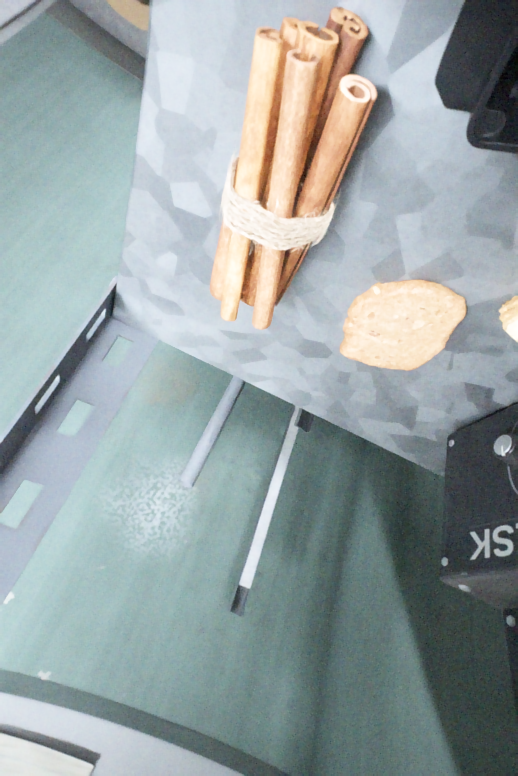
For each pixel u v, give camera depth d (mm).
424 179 163
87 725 520
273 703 586
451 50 109
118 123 957
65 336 704
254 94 131
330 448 784
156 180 197
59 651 534
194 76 159
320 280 213
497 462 227
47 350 684
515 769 372
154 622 576
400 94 146
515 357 217
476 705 406
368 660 547
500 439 215
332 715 570
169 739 537
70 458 245
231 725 561
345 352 240
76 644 541
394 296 201
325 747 562
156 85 166
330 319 232
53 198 813
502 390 237
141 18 805
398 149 158
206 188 192
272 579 650
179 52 155
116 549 597
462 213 169
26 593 546
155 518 630
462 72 112
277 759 566
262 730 571
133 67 1047
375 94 130
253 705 577
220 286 197
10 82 896
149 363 734
